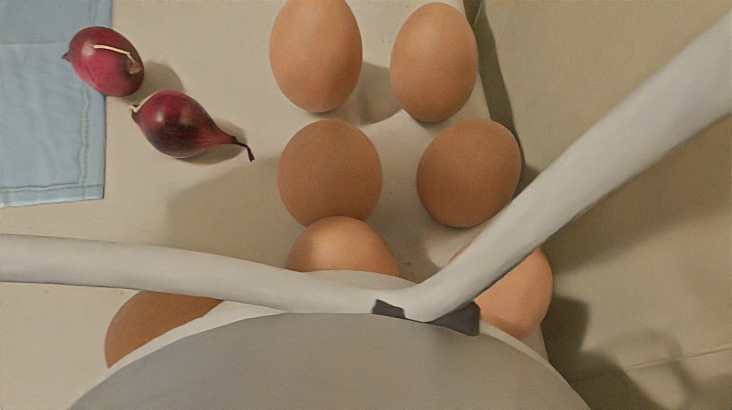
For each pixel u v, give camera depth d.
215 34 0.222
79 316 0.165
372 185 0.156
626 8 0.245
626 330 0.264
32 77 0.197
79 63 0.178
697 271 0.211
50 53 0.203
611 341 0.279
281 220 0.191
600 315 0.289
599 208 0.282
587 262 0.299
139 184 0.187
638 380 0.257
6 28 0.204
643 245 0.245
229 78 0.214
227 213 0.188
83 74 0.181
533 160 0.364
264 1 0.235
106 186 0.185
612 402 0.283
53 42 0.205
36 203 0.177
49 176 0.182
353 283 0.080
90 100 0.197
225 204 0.190
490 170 0.153
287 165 0.150
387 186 0.205
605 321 0.284
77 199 0.180
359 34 0.180
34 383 0.155
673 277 0.226
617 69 0.256
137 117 0.173
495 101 0.431
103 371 0.159
